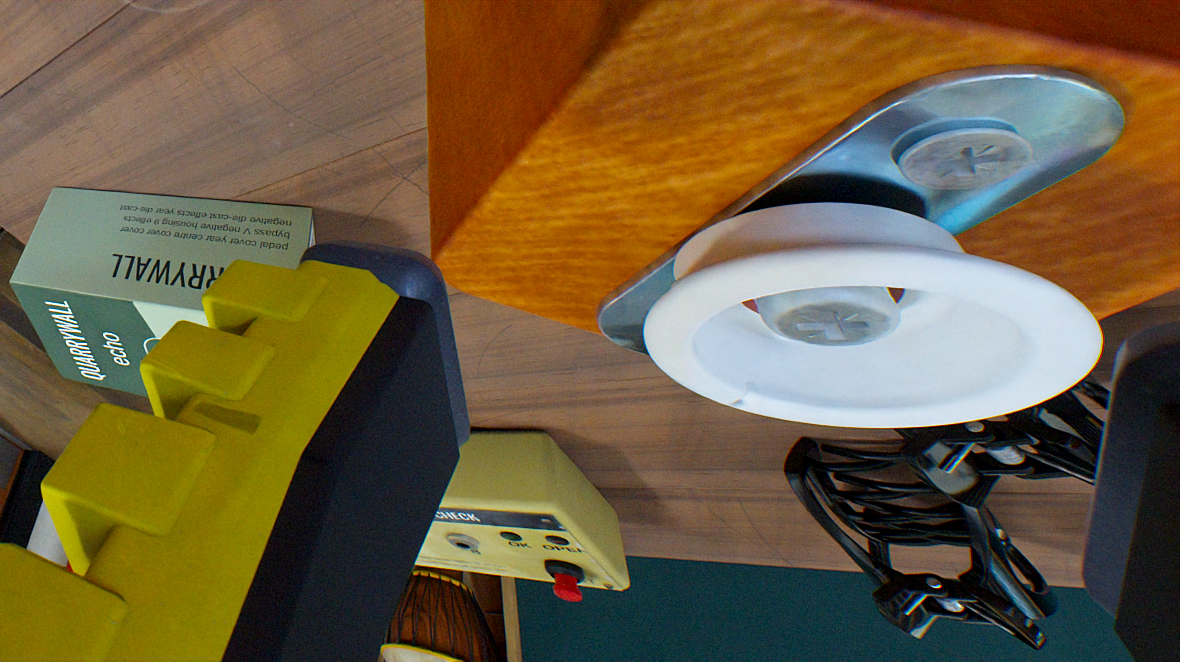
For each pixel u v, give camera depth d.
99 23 0.291
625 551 0.432
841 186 0.084
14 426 3.030
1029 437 0.206
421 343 0.059
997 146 0.074
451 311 0.336
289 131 0.294
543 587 1.683
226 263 0.310
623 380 0.326
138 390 0.372
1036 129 0.072
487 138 0.112
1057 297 0.068
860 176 0.082
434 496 0.061
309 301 0.063
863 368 0.089
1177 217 0.075
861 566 0.292
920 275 0.071
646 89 0.086
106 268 0.328
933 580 0.274
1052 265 0.083
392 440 0.055
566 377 0.339
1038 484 0.280
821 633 1.322
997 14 0.071
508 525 0.367
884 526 0.325
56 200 0.373
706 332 0.094
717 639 1.416
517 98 0.105
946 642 1.213
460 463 0.386
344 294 0.063
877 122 0.077
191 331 0.064
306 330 0.060
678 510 0.382
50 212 0.368
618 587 0.371
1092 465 0.196
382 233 0.316
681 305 0.086
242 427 0.052
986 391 0.079
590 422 0.356
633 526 0.409
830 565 0.366
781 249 0.078
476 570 0.421
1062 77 0.069
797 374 0.092
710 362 0.093
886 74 0.076
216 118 0.304
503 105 0.109
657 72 0.084
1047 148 0.073
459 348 0.353
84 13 0.290
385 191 0.298
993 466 0.221
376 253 0.065
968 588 0.266
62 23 0.298
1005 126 0.073
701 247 0.091
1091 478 0.202
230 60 0.280
